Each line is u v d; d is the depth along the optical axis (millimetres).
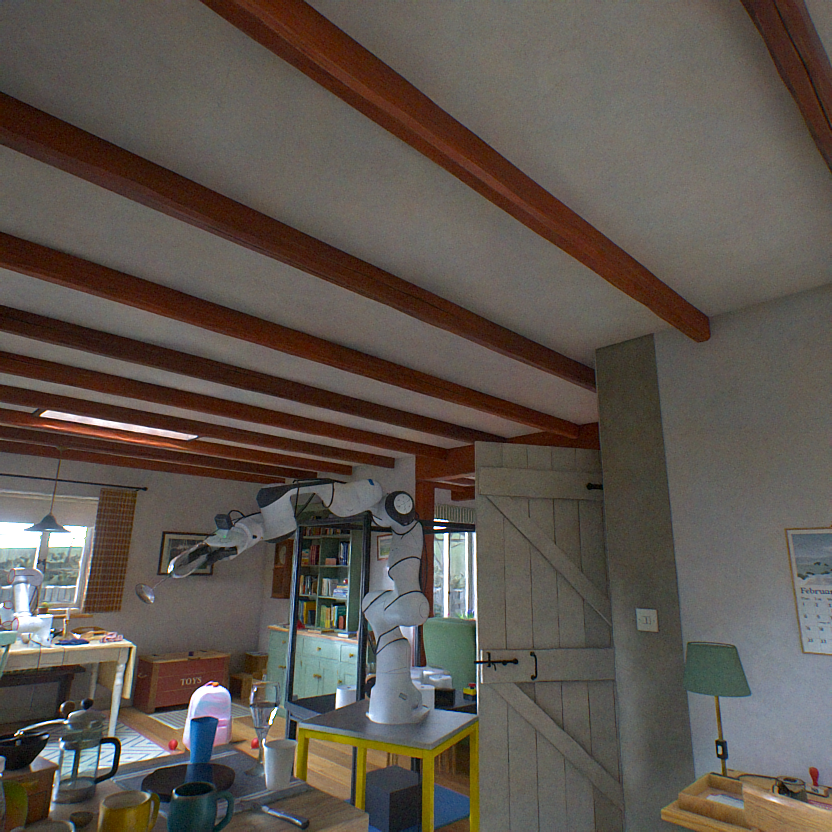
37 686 5343
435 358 2953
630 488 2525
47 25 1157
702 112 1345
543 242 1893
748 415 2236
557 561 2783
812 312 2143
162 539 6313
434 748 1581
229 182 1624
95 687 5661
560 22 1132
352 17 1129
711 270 2046
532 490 2841
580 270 2064
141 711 5633
